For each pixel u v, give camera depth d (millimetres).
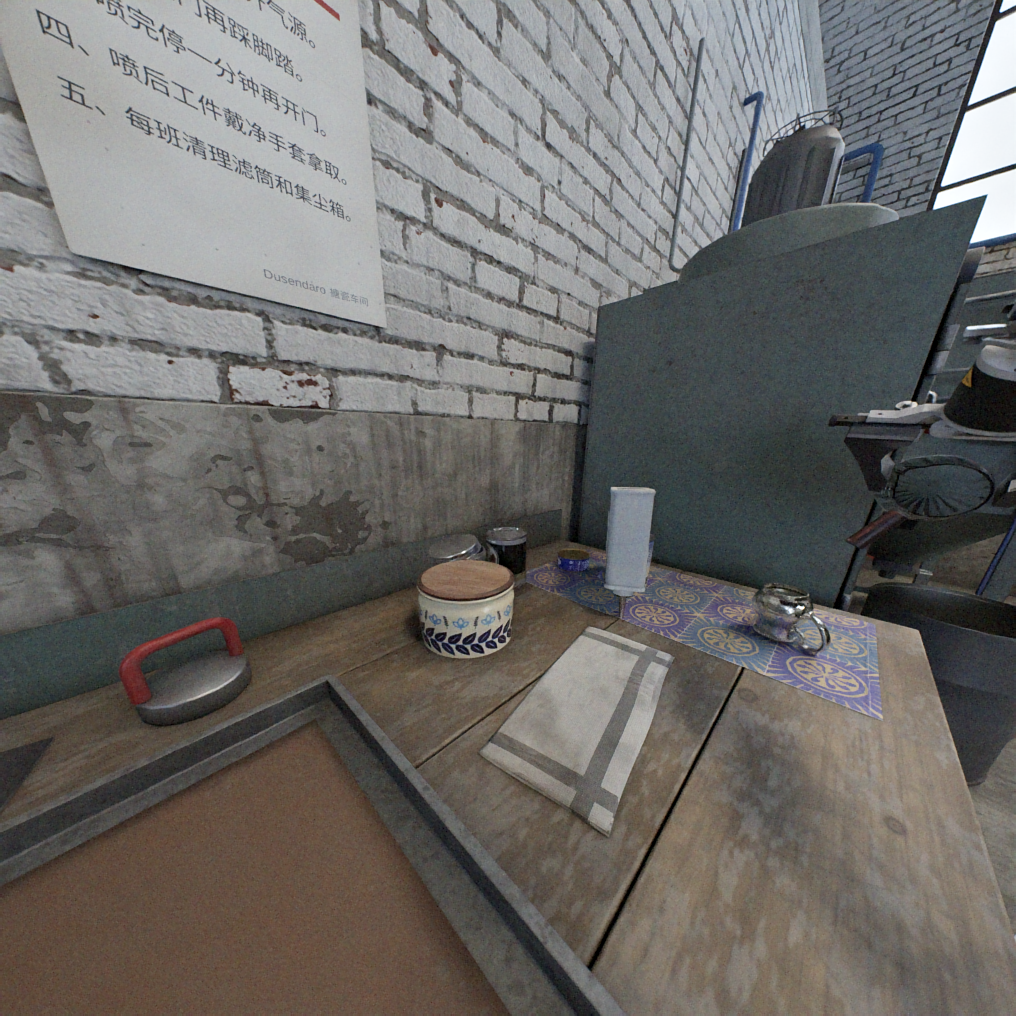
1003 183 2086
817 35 1437
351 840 227
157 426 368
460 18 481
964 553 2397
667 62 813
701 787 269
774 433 610
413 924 188
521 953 179
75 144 293
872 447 300
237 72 347
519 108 576
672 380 707
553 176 660
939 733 321
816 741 311
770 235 617
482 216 576
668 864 220
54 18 273
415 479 604
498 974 172
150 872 210
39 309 303
